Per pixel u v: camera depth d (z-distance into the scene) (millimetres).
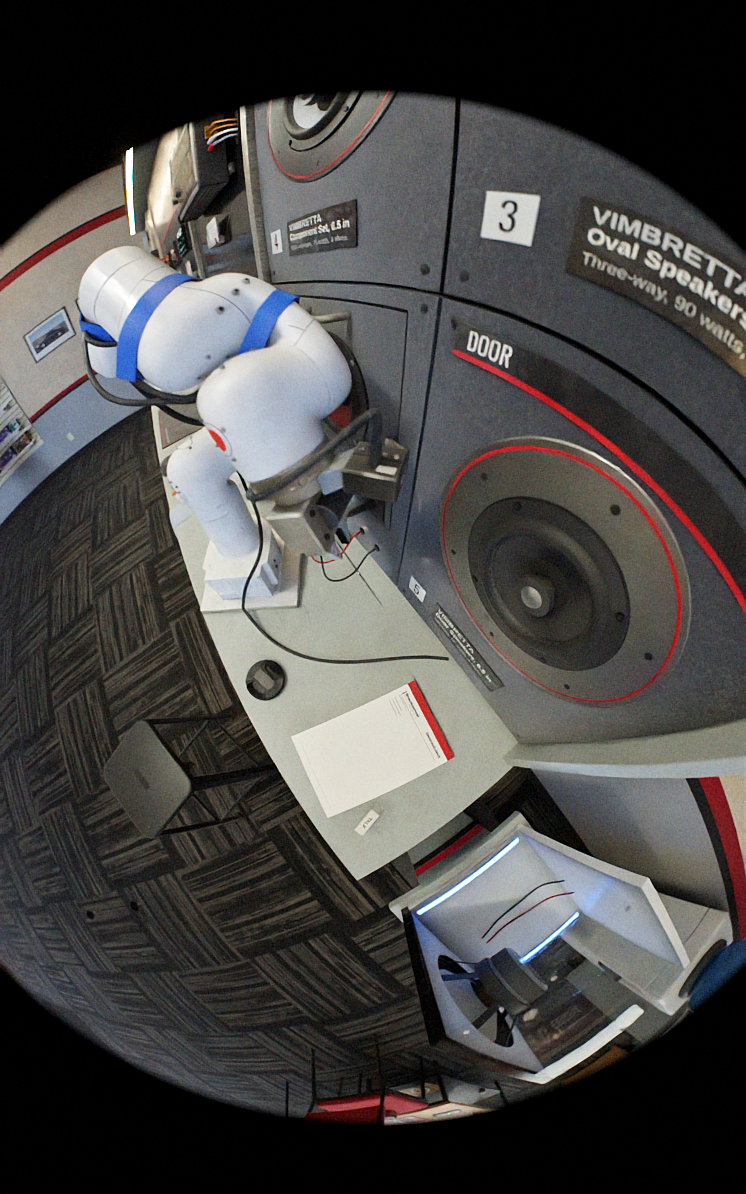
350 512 386
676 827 367
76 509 1965
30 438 1634
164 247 446
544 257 59
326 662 471
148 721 652
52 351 1154
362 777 392
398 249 109
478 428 183
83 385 1820
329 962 719
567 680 236
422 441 244
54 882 604
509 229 55
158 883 830
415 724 427
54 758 1033
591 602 170
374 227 100
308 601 524
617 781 575
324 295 197
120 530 1787
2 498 1780
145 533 1757
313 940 783
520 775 1143
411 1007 549
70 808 915
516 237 58
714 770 82
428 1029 102
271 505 627
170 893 815
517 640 278
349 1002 575
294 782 393
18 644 1339
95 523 1847
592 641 183
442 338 150
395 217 84
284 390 153
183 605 1508
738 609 74
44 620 1443
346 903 891
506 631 288
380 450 186
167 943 640
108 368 159
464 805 377
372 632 499
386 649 487
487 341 126
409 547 388
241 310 129
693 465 73
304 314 145
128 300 85
